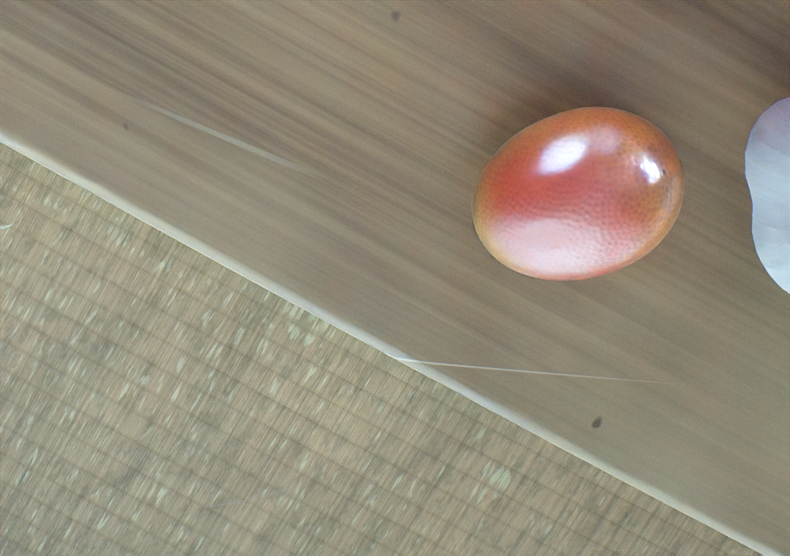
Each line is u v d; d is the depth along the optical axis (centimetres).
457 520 107.3
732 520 34.3
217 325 106.9
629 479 34.4
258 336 106.8
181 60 34.1
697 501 34.3
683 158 33.6
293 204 34.2
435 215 34.0
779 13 33.2
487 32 33.6
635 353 34.1
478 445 106.7
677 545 106.6
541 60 33.6
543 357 34.2
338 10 33.7
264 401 107.2
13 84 34.3
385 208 34.1
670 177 30.9
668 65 33.4
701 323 33.9
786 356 33.9
